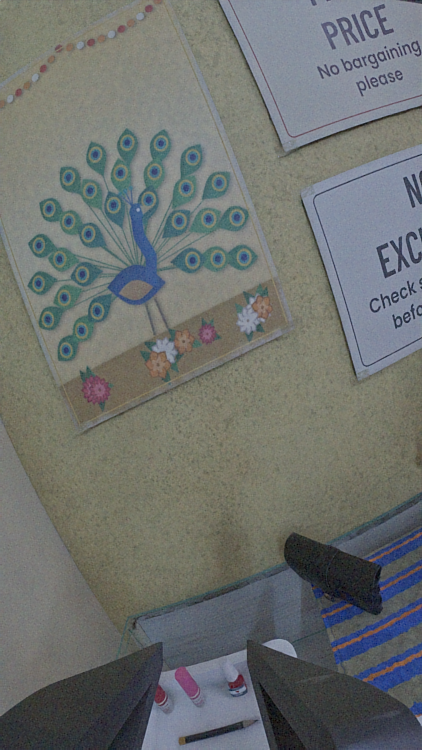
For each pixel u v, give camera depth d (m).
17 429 0.483
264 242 0.430
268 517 0.507
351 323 0.448
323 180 0.414
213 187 0.417
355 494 0.501
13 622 0.343
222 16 0.376
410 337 0.451
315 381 0.468
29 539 0.443
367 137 0.407
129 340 0.453
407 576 0.369
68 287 0.440
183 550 0.519
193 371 0.460
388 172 0.410
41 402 0.475
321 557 0.397
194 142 0.406
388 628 0.318
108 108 0.397
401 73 0.381
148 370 0.460
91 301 0.444
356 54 0.378
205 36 0.383
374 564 0.344
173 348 0.455
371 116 0.396
